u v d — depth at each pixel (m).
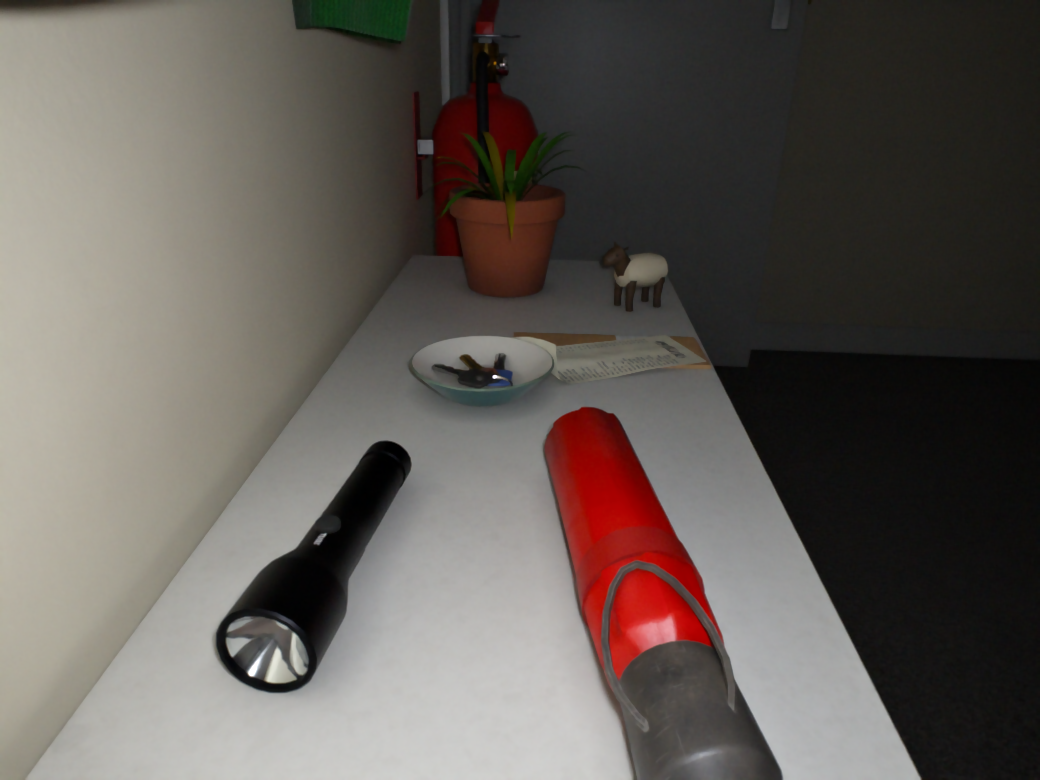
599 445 0.383
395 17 0.524
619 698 0.247
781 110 1.919
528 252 0.757
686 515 0.414
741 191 2.012
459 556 0.376
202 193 0.398
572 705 0.291
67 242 0.288
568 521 0.353
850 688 0.301
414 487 0.435
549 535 0.394
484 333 0.680
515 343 0.595
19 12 0.258
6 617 0.263
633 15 1.859
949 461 1.733
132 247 0.333
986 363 2.310
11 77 0.255
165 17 0.353
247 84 0.450
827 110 2.078
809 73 2.042
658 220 2.065
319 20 0.495
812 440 1.817
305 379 0.581
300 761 0.265
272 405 0.512
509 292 0.778
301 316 0.565
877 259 2.245
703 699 0.235
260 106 0.471
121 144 0.321
